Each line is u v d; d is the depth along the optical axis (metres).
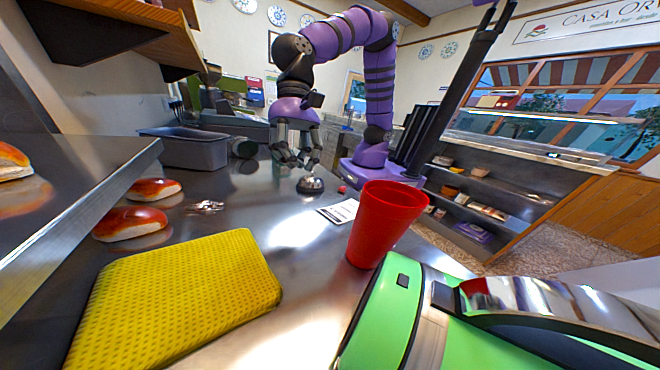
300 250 0.317
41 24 0.325
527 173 1.305
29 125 0.305
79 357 0.155
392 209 0.206
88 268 0.238
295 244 0.329
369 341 0.124
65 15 0.330
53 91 0.347
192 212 0.372
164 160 0.554
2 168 0.170
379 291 0.143
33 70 0.315
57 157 0.237
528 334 0.118
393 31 0.445
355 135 2.153
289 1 2.495
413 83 3.425
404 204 0.277
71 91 0.390
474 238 1.452
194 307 0.200
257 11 2.414
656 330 0.084
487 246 1.399
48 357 0.160
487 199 1.532
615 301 0.096
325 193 0.541
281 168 0.690
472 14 2.530
